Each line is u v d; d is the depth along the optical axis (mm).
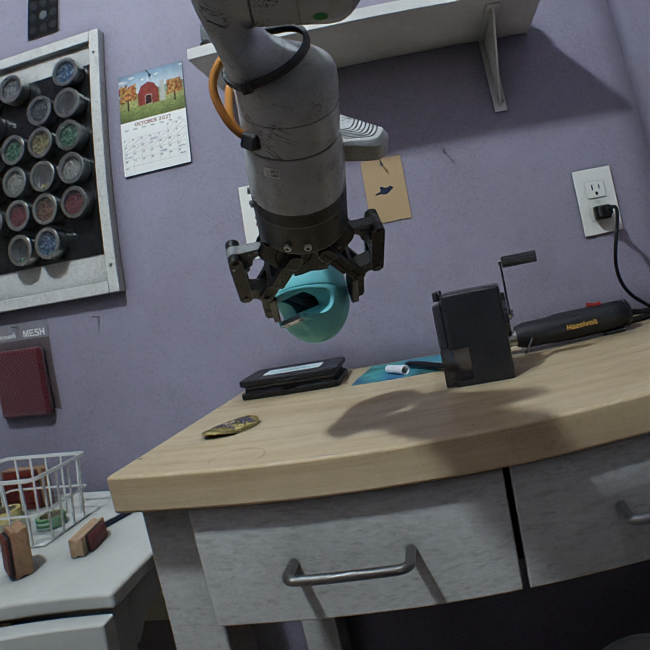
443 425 472
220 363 903
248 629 494
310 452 454
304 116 333
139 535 625
